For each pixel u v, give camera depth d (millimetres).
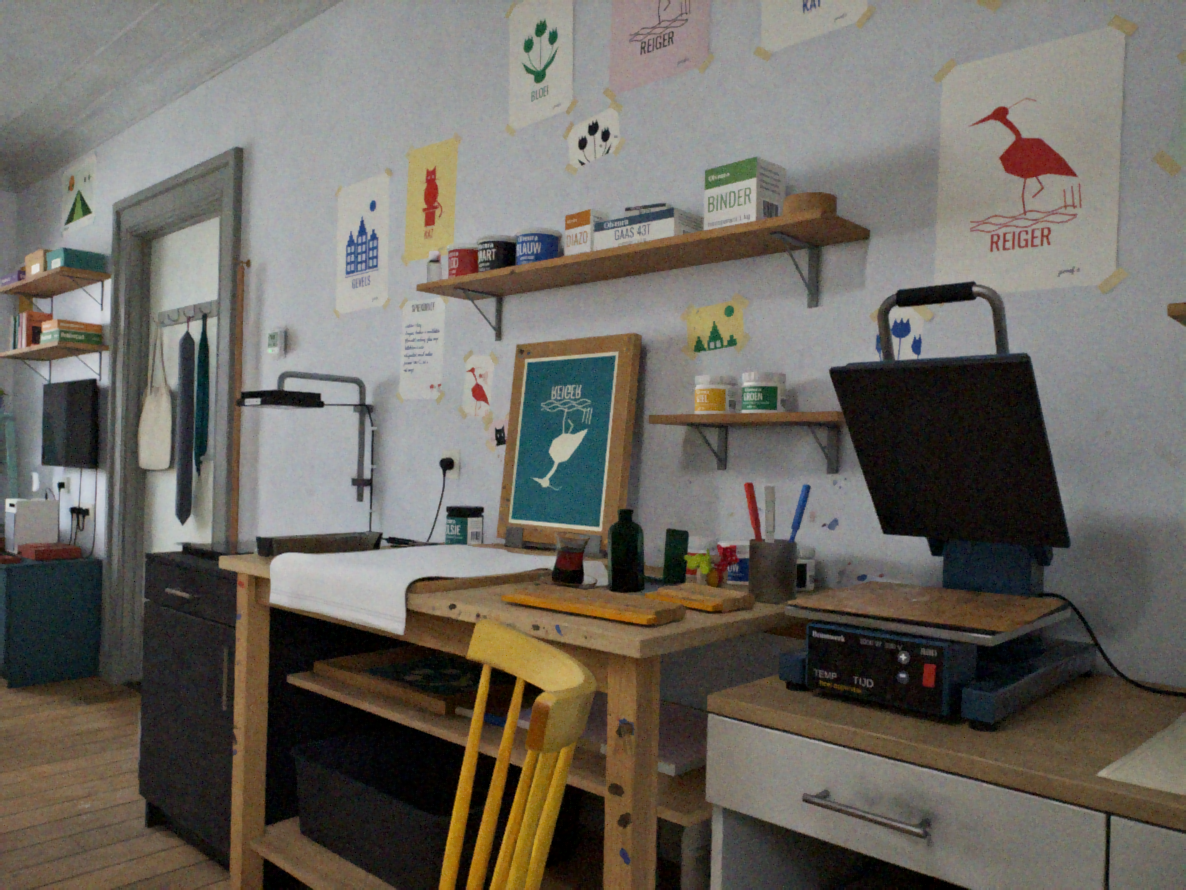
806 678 1259
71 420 4534
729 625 1391
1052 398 1530
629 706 1285
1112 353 1470
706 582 1654
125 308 4269
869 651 1196
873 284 1751
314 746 2172
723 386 1864
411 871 1809
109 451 4322
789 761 1174
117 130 4390
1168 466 1414
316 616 1883
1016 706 1164
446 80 2668
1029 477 1303
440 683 2132
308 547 2167
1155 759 1020
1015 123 1578
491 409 2504
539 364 2281
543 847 990
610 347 2122
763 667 1901
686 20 2069
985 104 1613
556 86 2352
